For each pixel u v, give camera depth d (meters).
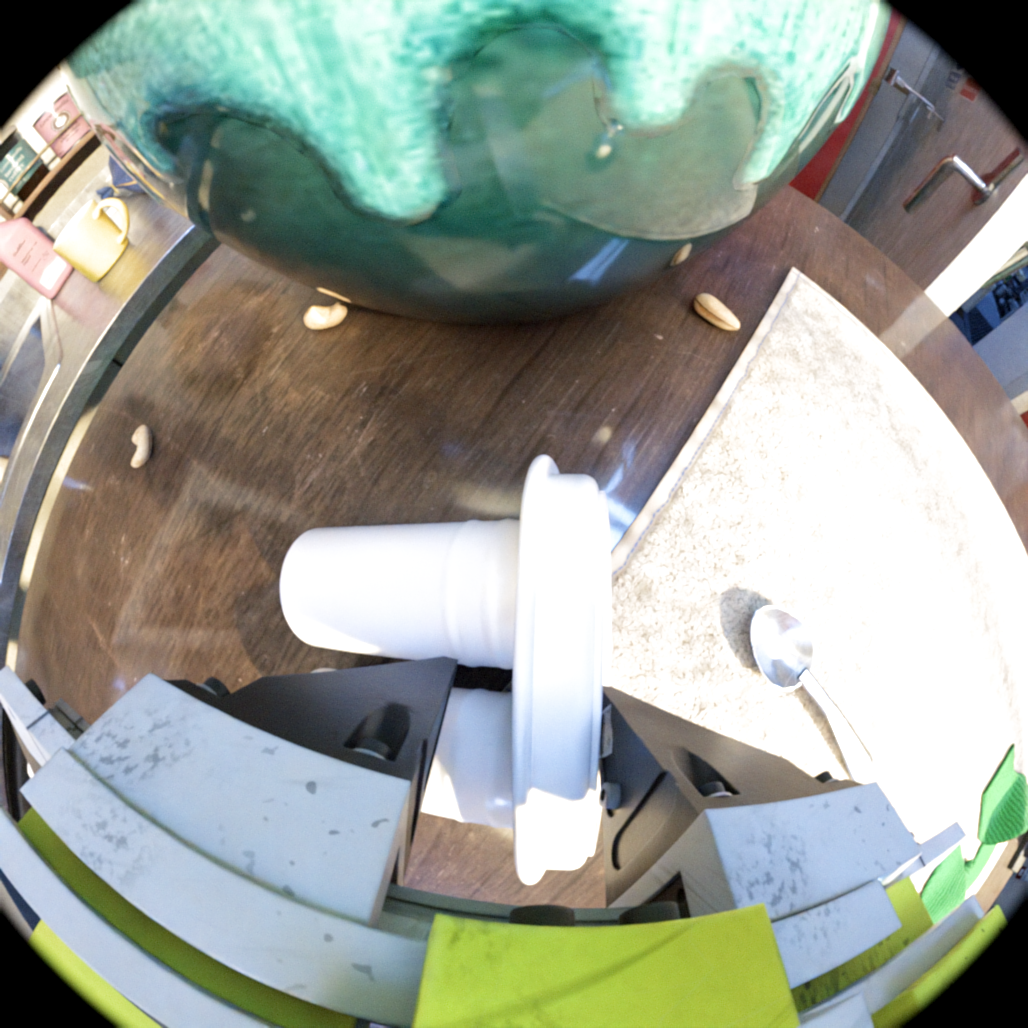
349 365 0.187
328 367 0.188
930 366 0.170
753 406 0.166
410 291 0.113
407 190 0.061
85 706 0.159
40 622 0.175
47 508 0.270
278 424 0.184
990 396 0.162
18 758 0.212
